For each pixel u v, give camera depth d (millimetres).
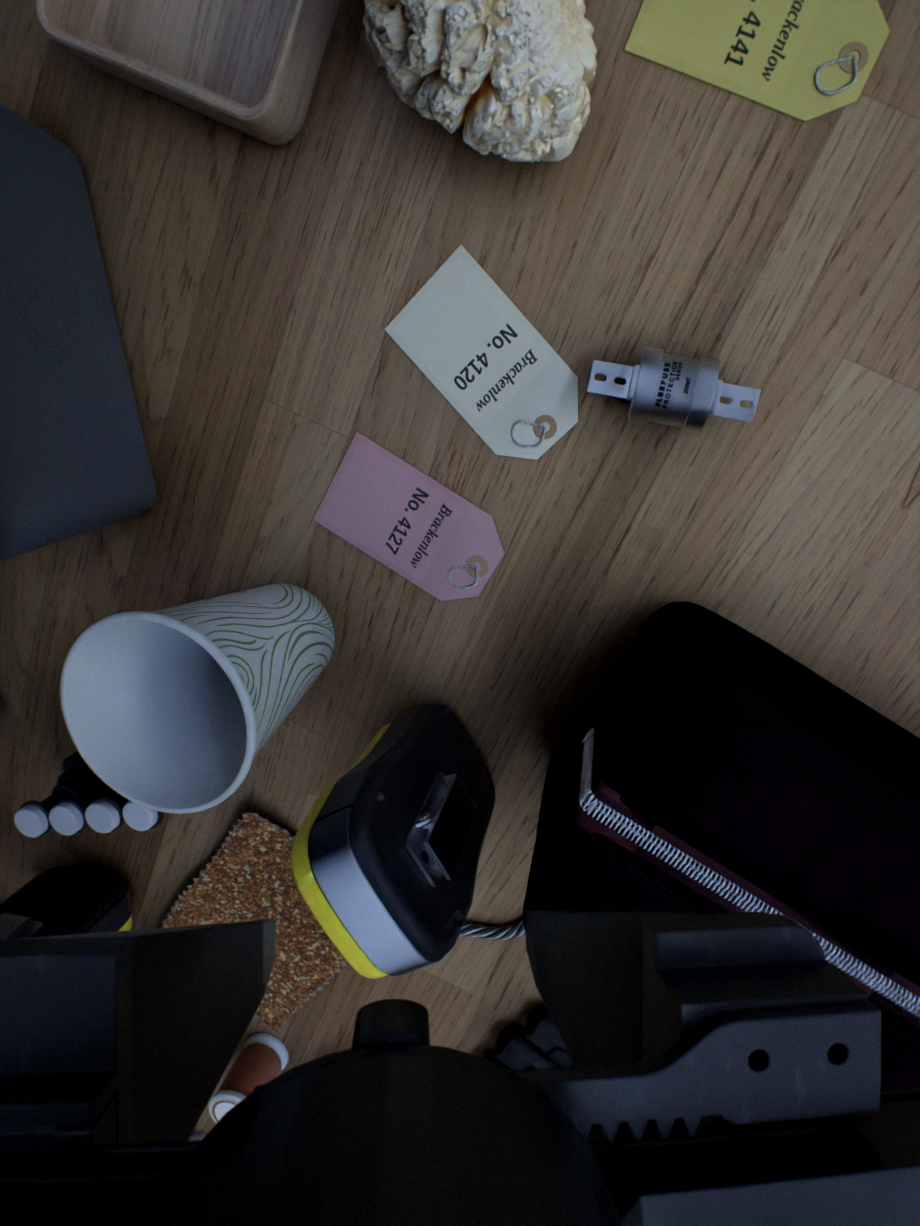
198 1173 70
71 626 375
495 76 218
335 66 274
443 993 396
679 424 269
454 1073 77
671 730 202
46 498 264
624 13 251
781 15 241
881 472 277
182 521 344
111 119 297
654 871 215
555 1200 63
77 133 302
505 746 344
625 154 264
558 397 293
